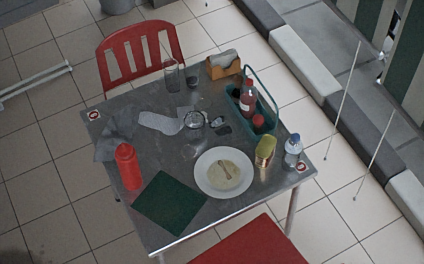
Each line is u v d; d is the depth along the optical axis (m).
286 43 3.229
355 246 2.592
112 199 2.769
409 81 1.925
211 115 2.131
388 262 2.536
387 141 2.815
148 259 2.580
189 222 1.870
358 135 2.838
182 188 1.946
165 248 1.826
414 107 1.959
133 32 2.338
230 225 2.676
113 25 3.487
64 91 3.181
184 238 1.842
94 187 2.810
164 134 2.085
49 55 3.352
